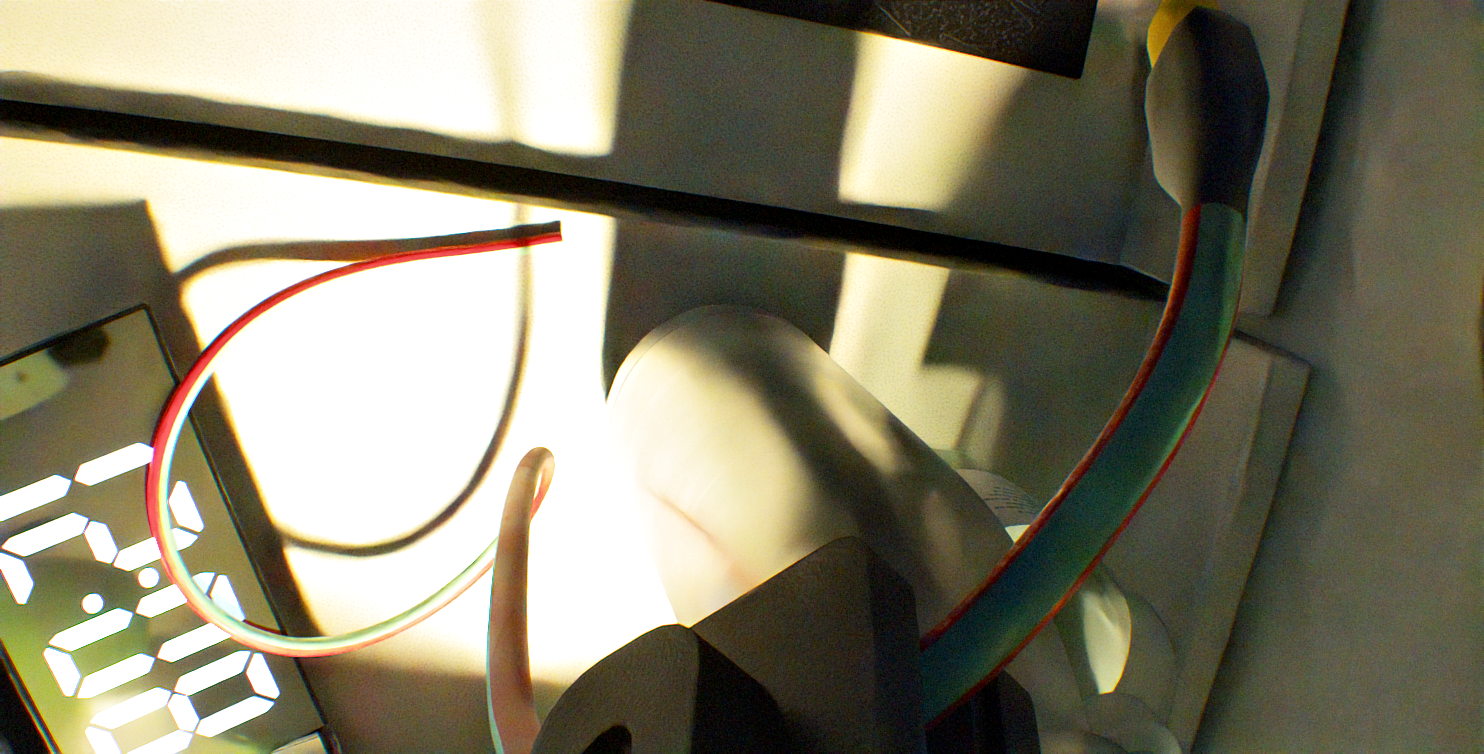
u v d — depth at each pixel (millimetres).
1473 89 325
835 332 411
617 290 390
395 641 407
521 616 169
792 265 401
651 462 318
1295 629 376
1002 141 427
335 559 394
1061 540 86
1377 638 341
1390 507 343
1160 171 111
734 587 247
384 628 377
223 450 376
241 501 382
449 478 395
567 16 383
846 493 247
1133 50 429
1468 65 327
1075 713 206
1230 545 387
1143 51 430
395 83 377
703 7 391
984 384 429
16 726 332
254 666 363
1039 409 437
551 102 389
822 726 77
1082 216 442
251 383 372
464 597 408
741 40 397
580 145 395
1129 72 431
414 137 383
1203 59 109
